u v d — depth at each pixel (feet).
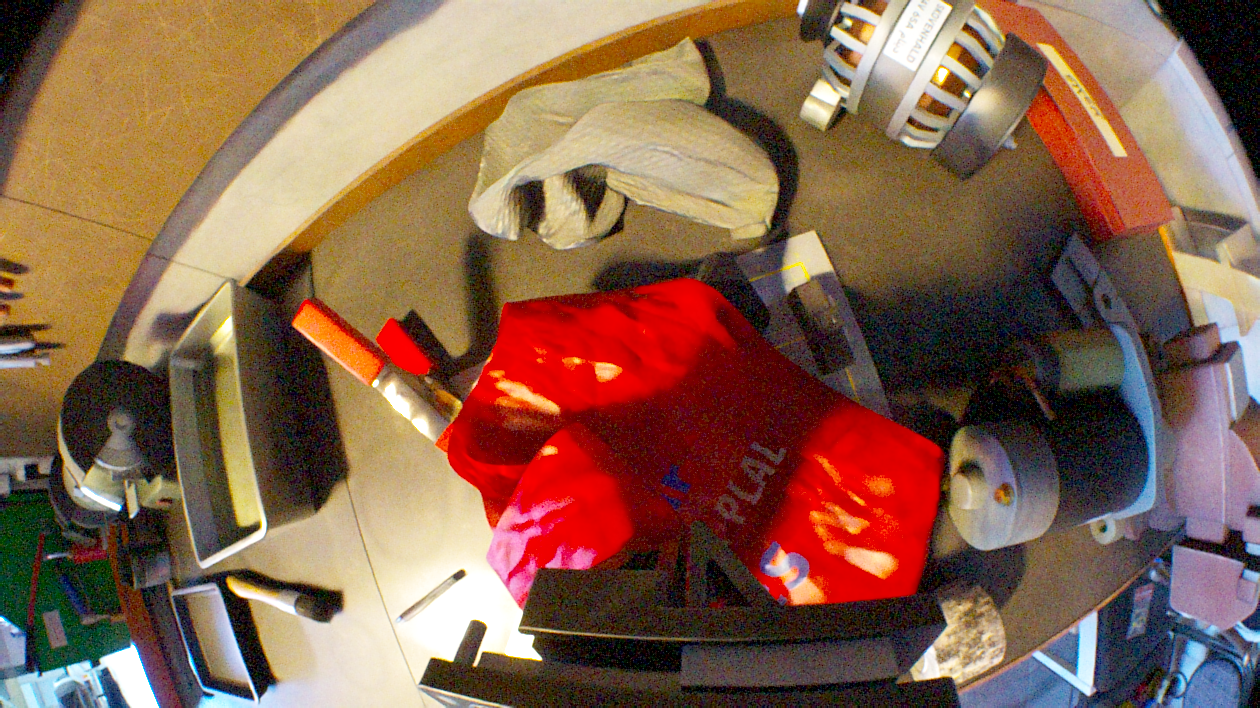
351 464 1.080
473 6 0.642
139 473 1.053
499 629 0.956
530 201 0.865
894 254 0.740
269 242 1.089
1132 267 0.523
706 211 0.838
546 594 0.270
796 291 0.727
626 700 0.197
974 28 0.349
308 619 1.050
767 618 0.217
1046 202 0.613
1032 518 0.466
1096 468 0.416
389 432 1.043
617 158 0.688
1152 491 0.352
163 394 1.143
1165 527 0.457
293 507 1.012
